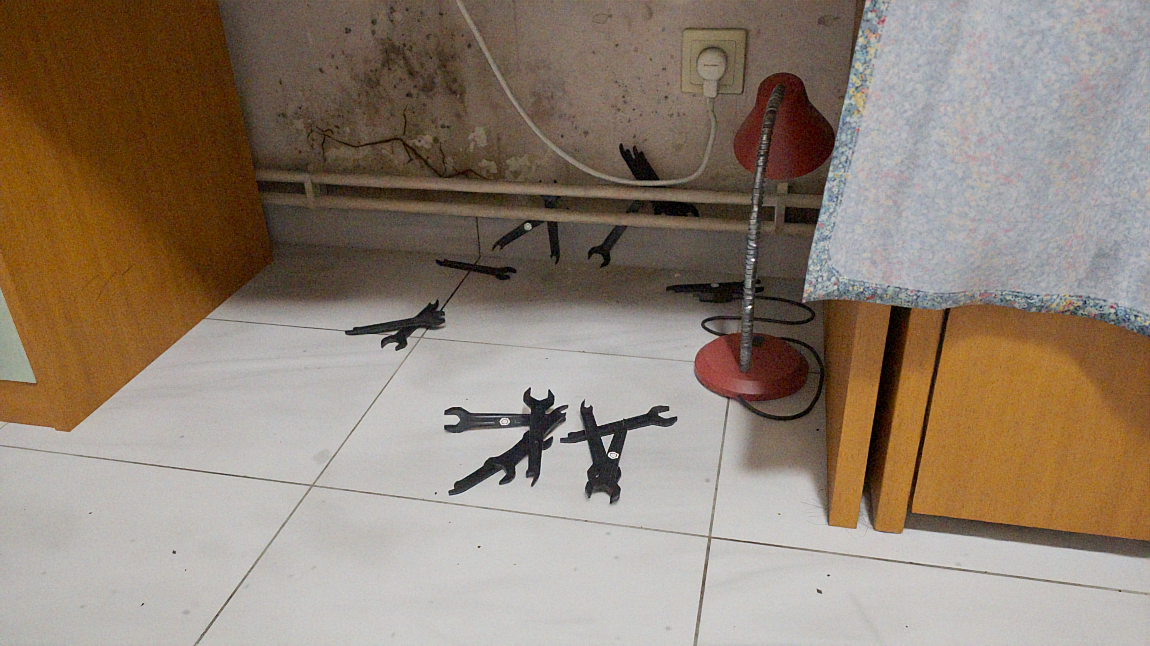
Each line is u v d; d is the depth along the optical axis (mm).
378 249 1412
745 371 1021
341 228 1407
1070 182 610
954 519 837
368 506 881
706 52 1133
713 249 1284
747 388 1006
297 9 1259
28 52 912
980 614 739
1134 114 597
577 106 1237
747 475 902
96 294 1031
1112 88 573
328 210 1396
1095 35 549
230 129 1255
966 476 772
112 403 1056
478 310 1226
